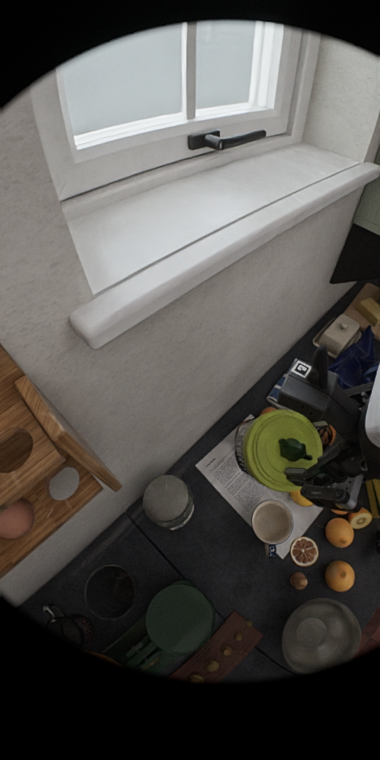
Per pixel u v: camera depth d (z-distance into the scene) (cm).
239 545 62.4
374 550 62.3
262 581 58.1
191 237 32.7
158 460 63.5
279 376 91.0
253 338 64.8
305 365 26.4
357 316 107.4
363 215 67.2
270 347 79.7
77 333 25.3
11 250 18.0
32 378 25.3
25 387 21.9
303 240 54.5
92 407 34.8
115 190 36.4
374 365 87.3
